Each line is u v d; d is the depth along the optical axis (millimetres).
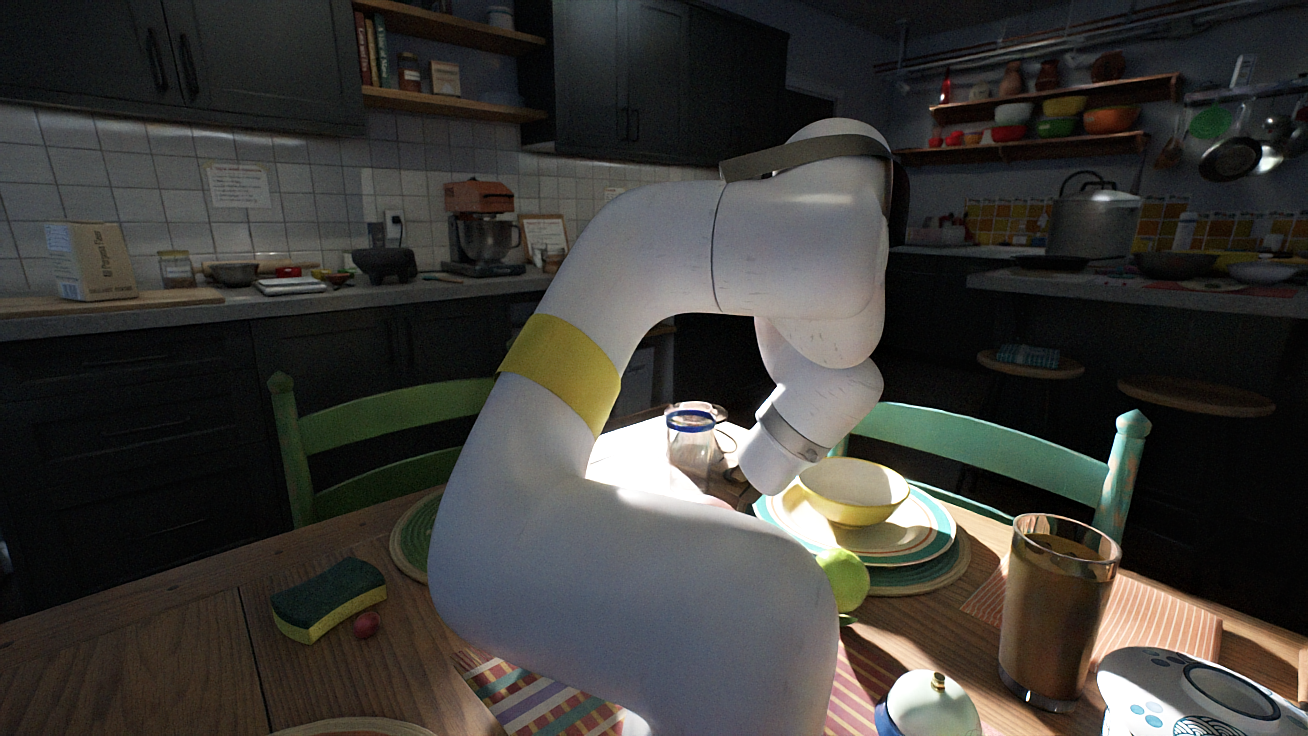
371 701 474
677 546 197
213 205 1983
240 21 1710
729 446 999
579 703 470
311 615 535
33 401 1361
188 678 500
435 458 1012
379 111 2274
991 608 585
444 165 2486
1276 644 558
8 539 1382
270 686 490
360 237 2315
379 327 1840
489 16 2370
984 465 849
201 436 1579
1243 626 579
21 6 1449
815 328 426
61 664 520
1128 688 389
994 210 4440
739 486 853
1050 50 3889
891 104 4916
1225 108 3465
